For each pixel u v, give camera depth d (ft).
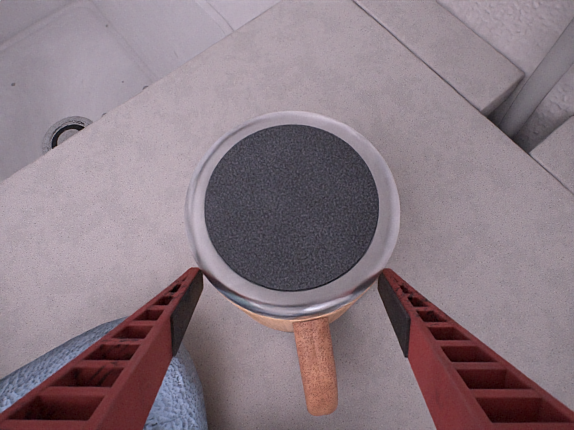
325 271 0.498
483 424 0.278
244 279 0.502
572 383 0.780
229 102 1.001
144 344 0.379
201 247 0.515
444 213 0.895
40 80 2.458
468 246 0.870
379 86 1.003
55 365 0.650
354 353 0.808
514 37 0.979
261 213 0.520
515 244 0.869
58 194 0.935
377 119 0.974
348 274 0.502
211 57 1.045
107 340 0.387
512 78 1.001
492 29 1.013
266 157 0.542
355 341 0.815
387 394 0.783
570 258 0.856
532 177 0.916
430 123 0.967
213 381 0.799
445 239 0.876
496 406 0.309
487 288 0.841
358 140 0.552
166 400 0.665
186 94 1.011
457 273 0.853
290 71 1.025
